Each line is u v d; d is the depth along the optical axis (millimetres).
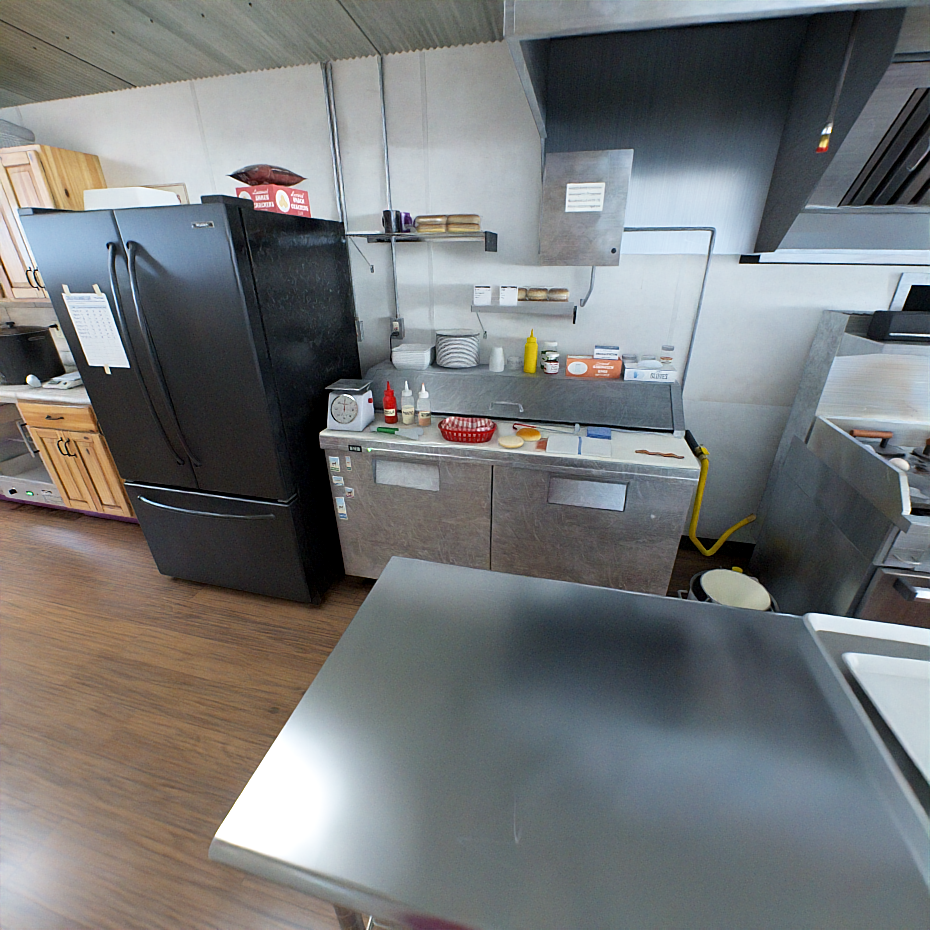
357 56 1886
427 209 2092
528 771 593
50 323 2942
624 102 1745
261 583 2085
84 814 1329
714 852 507
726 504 2381
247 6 1558
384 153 2016
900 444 1660
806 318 1921
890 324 1390
